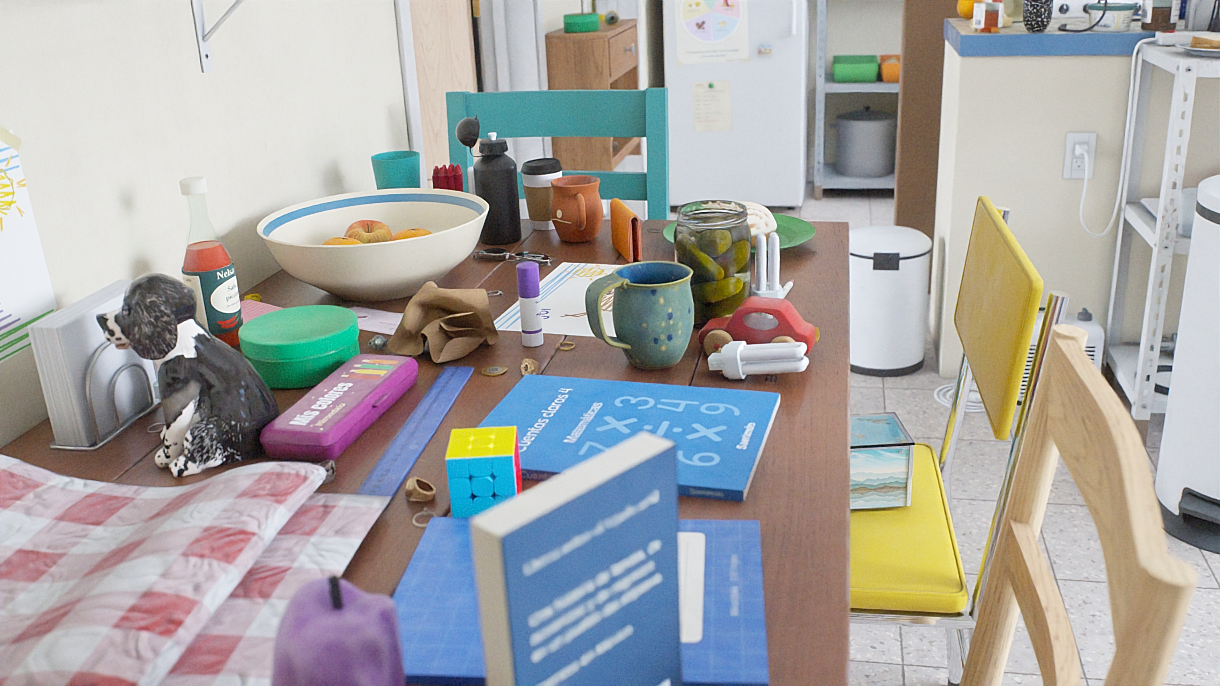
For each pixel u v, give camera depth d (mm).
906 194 3562
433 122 3032
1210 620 1931
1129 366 2720
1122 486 666
